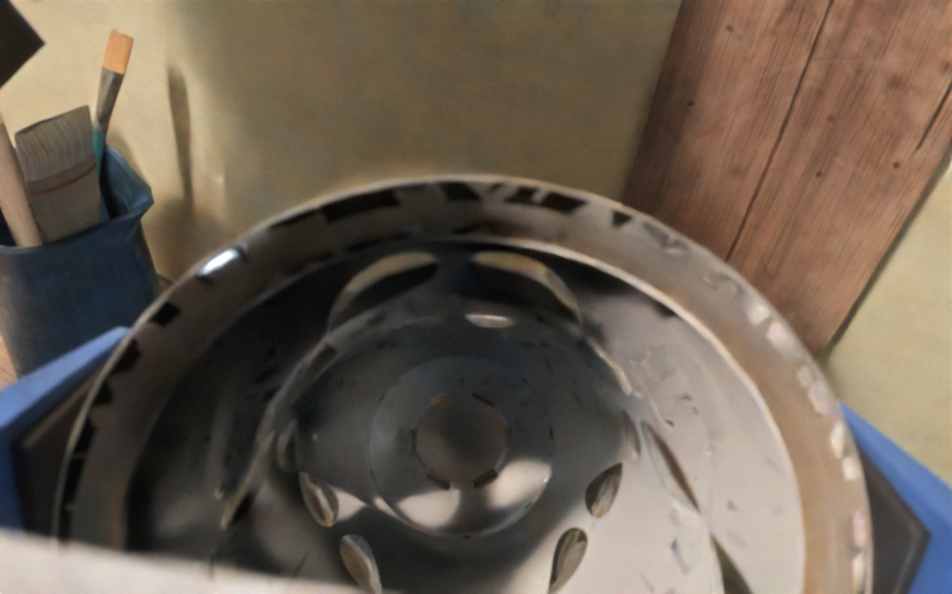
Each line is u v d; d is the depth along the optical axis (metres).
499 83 0.325
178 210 0.470
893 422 0.356
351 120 0.370
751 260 0.322
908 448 0.362
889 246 0.300
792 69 0.263
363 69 0.348
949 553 0.070
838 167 0.280
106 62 0.357
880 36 0.242
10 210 0.368
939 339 0.316
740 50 0.267
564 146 0.333
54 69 0.432
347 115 0.369
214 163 0.428
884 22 0.239
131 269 0.379
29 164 0.273
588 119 0.320
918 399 0.341
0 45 0.120
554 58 0.308
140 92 0.415
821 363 0.352
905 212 0.279
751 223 0.311
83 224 0.338
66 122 0.268
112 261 0.363
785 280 0.322
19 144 0.261
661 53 0.289
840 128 0.270
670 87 0.288
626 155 0.324
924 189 0.278
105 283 0.365
